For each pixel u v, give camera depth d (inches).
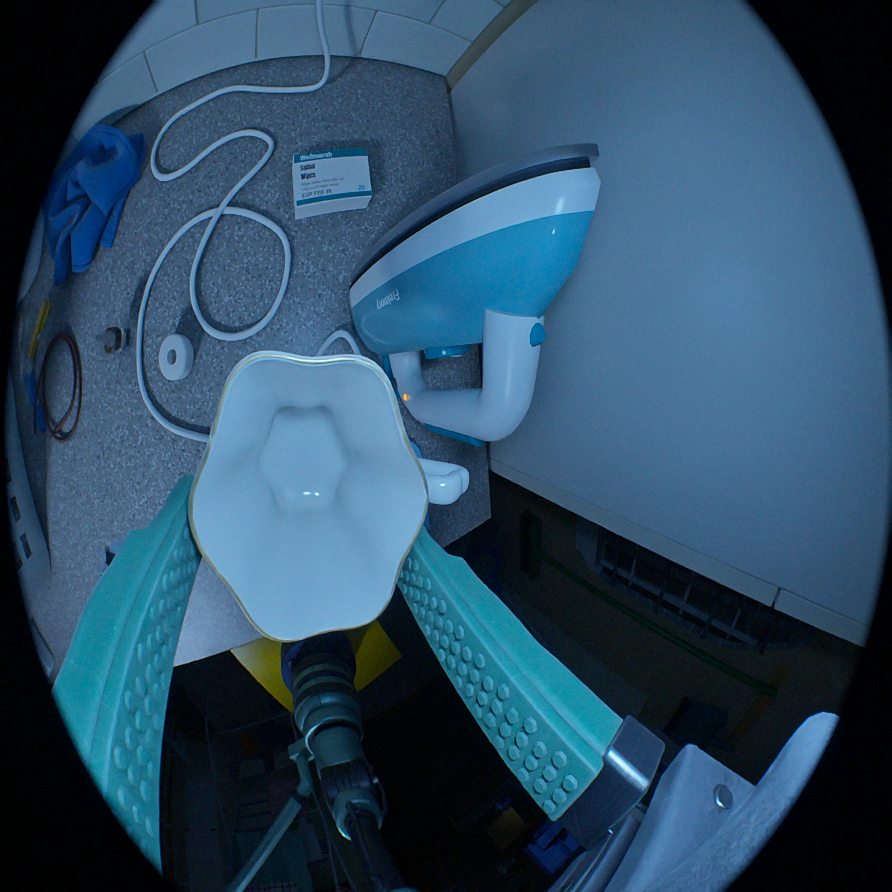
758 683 11.09
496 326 5.85
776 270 3.14
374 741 58.64
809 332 2.49
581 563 40.23
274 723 40.48
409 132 11.20
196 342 7.75
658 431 8.39
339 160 8.88
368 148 10.31
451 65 10.42
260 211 8.32
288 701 17.71
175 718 24.51
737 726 12.73
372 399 2.99
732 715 14.28
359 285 9.48
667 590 25.15
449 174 12.94
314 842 20.10
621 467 10.17
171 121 3.97
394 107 10.41
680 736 20.63
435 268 6.34
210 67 4.03
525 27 6.83
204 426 8.43
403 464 3.21
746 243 3.85
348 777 9.12
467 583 2.76
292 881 10.73
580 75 6.31
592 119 6.88
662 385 7.93
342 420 3.75
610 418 10.27
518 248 4.88
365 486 3.86
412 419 14.07
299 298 10.13
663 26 2.53
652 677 28.37
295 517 3.91
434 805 84.77
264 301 9.28
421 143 11.69
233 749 34.30
